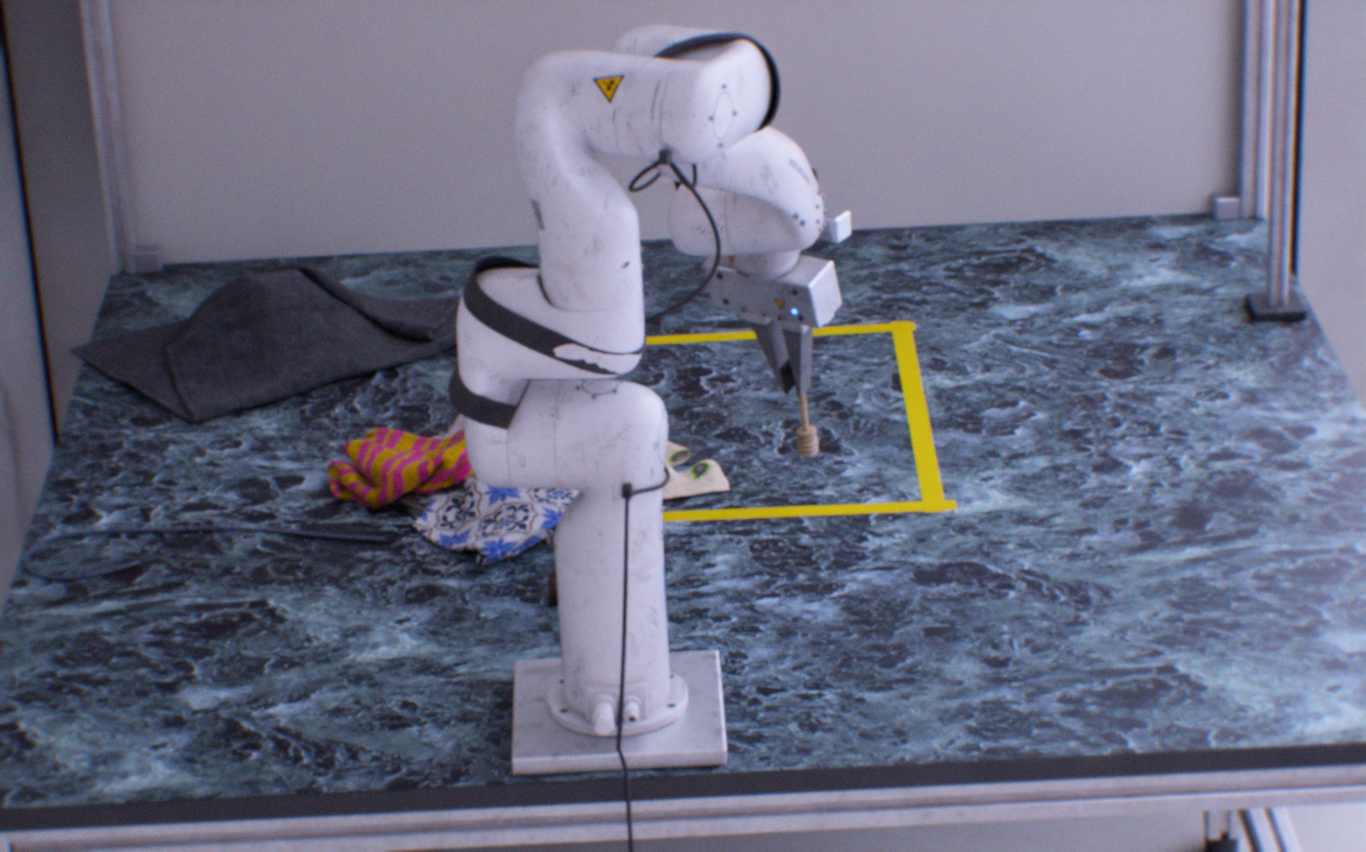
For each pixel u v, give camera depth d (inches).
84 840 121.27
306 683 127.09
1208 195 166.00
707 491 140.07
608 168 164.72
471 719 124.08
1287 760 120.14
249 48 161.81
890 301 157.98
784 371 135.84
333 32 161.58
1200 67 163.29
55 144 172.37
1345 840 180.40
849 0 161.51
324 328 153.37
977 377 149.74
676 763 120.16
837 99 163.54
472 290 115.58
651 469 117.85
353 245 166.06
